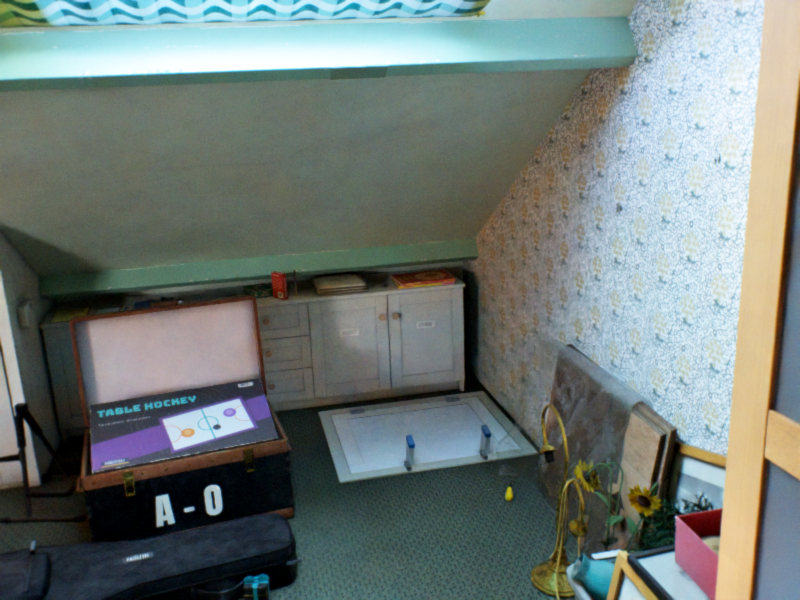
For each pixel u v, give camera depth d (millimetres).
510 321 3632
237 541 2538
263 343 3762
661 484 2256
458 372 4034
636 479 2344
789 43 987
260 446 2825
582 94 2684
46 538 2879
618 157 2480
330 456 3427
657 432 2253
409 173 3162
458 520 2883
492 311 3879
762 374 1103
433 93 2596
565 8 2257
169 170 2826
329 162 2960
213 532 2593
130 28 2049
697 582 1603
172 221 3255
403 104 2634
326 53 2128
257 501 2878
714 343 2071
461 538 2768
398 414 3823
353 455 3410
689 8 2035
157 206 3097
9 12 1838
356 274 4019
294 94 2472
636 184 2387
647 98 2278
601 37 2302
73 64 1992
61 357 3570
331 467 3327
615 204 2530
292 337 3786
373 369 3931
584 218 2763
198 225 3336
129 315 3099
